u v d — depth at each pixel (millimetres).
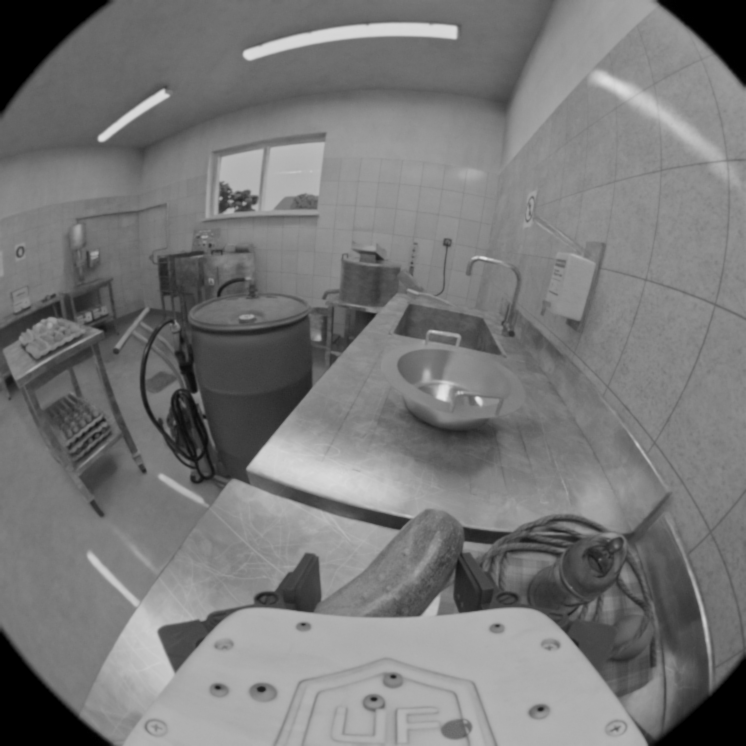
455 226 2268
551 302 658
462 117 1760
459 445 467
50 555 426
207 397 931
